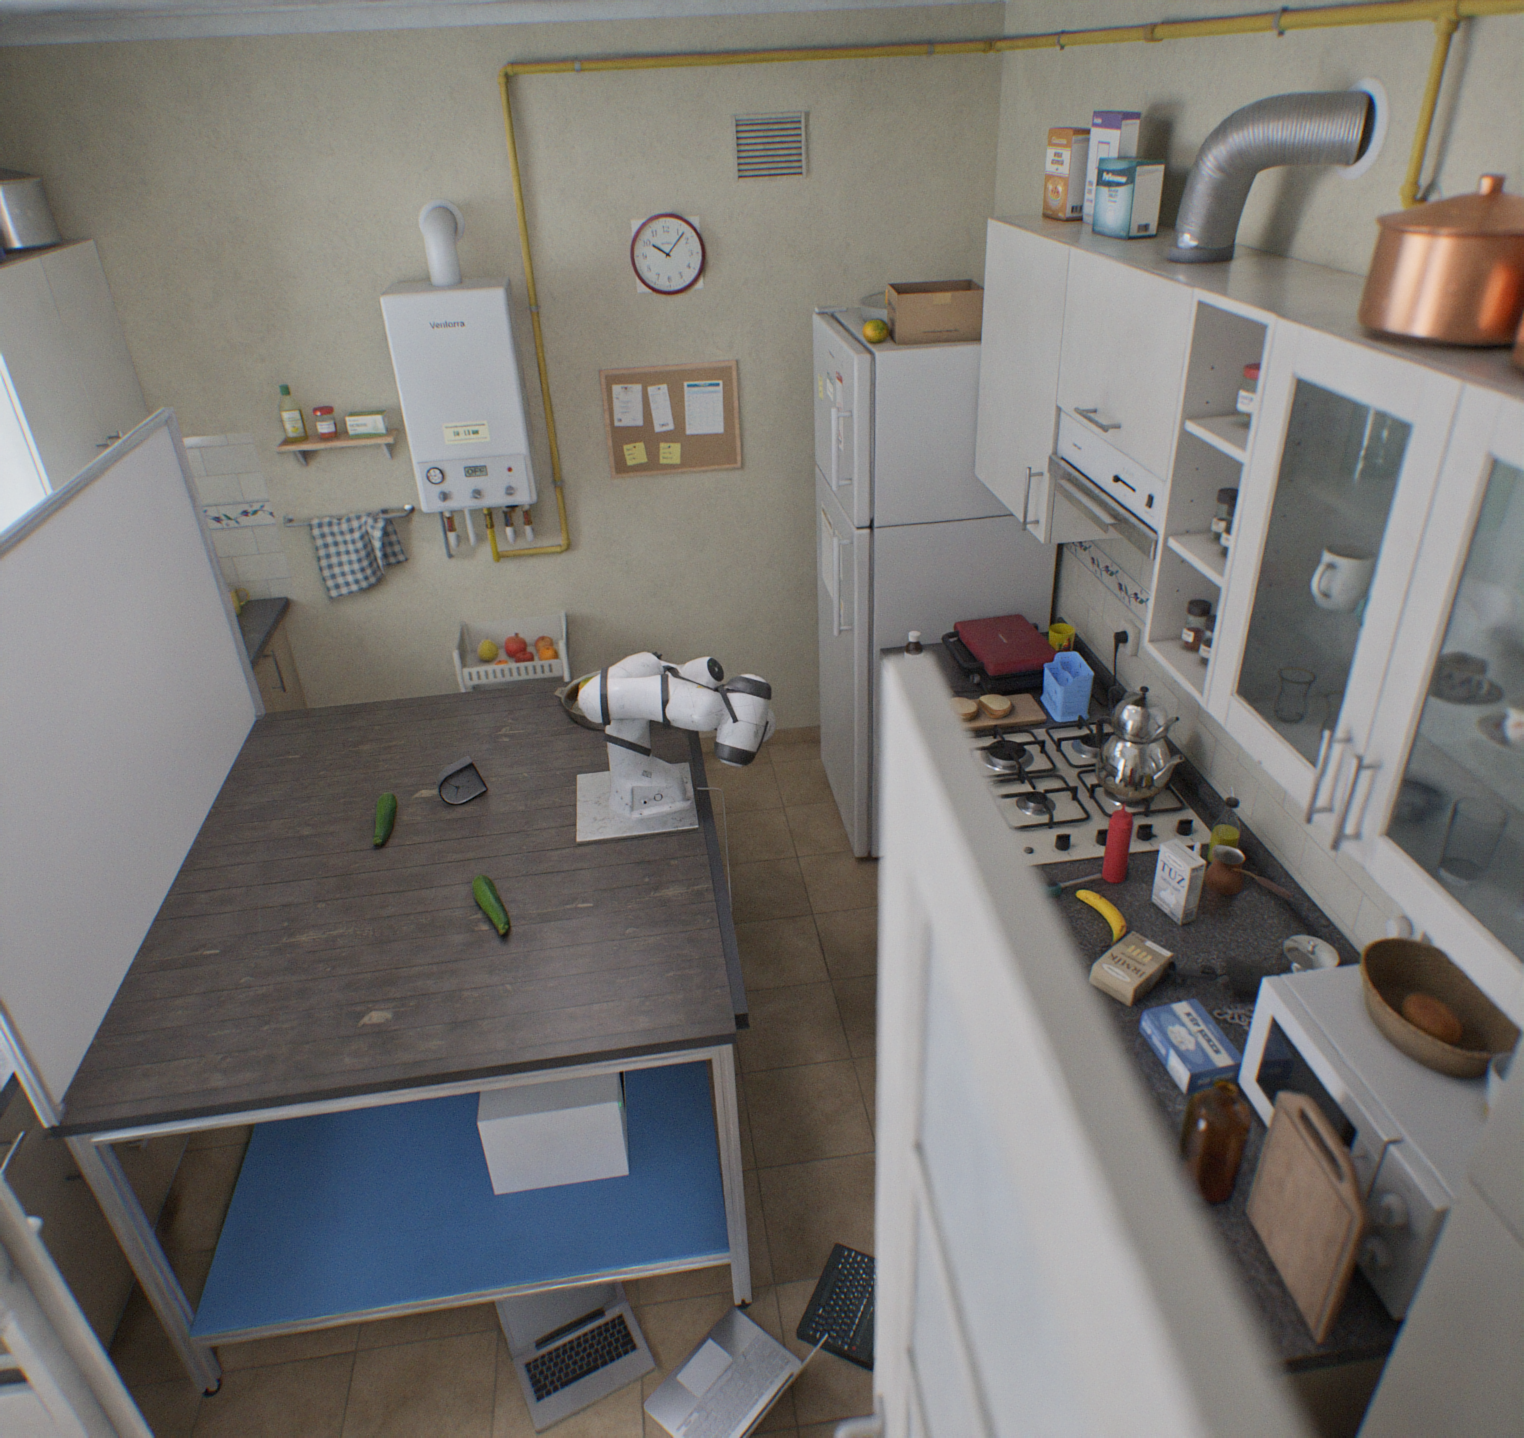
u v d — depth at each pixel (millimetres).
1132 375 2288
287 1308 2468
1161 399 2176
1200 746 2847
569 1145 2650
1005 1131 659
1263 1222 1774
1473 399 1381
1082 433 2599
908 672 926
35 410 3110
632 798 2820
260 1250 2594
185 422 3895
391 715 3375
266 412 3916
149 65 3380
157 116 3446
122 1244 2261
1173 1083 2066
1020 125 3605
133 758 2565
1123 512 2393
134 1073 2175
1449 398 1421
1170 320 2109
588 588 4409
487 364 3665
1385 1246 1645
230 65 3408
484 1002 2303
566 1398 2489
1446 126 1811
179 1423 2491
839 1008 3504
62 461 3230
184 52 3376
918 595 3602
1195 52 2529
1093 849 2673
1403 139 1910
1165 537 2232
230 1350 2631
